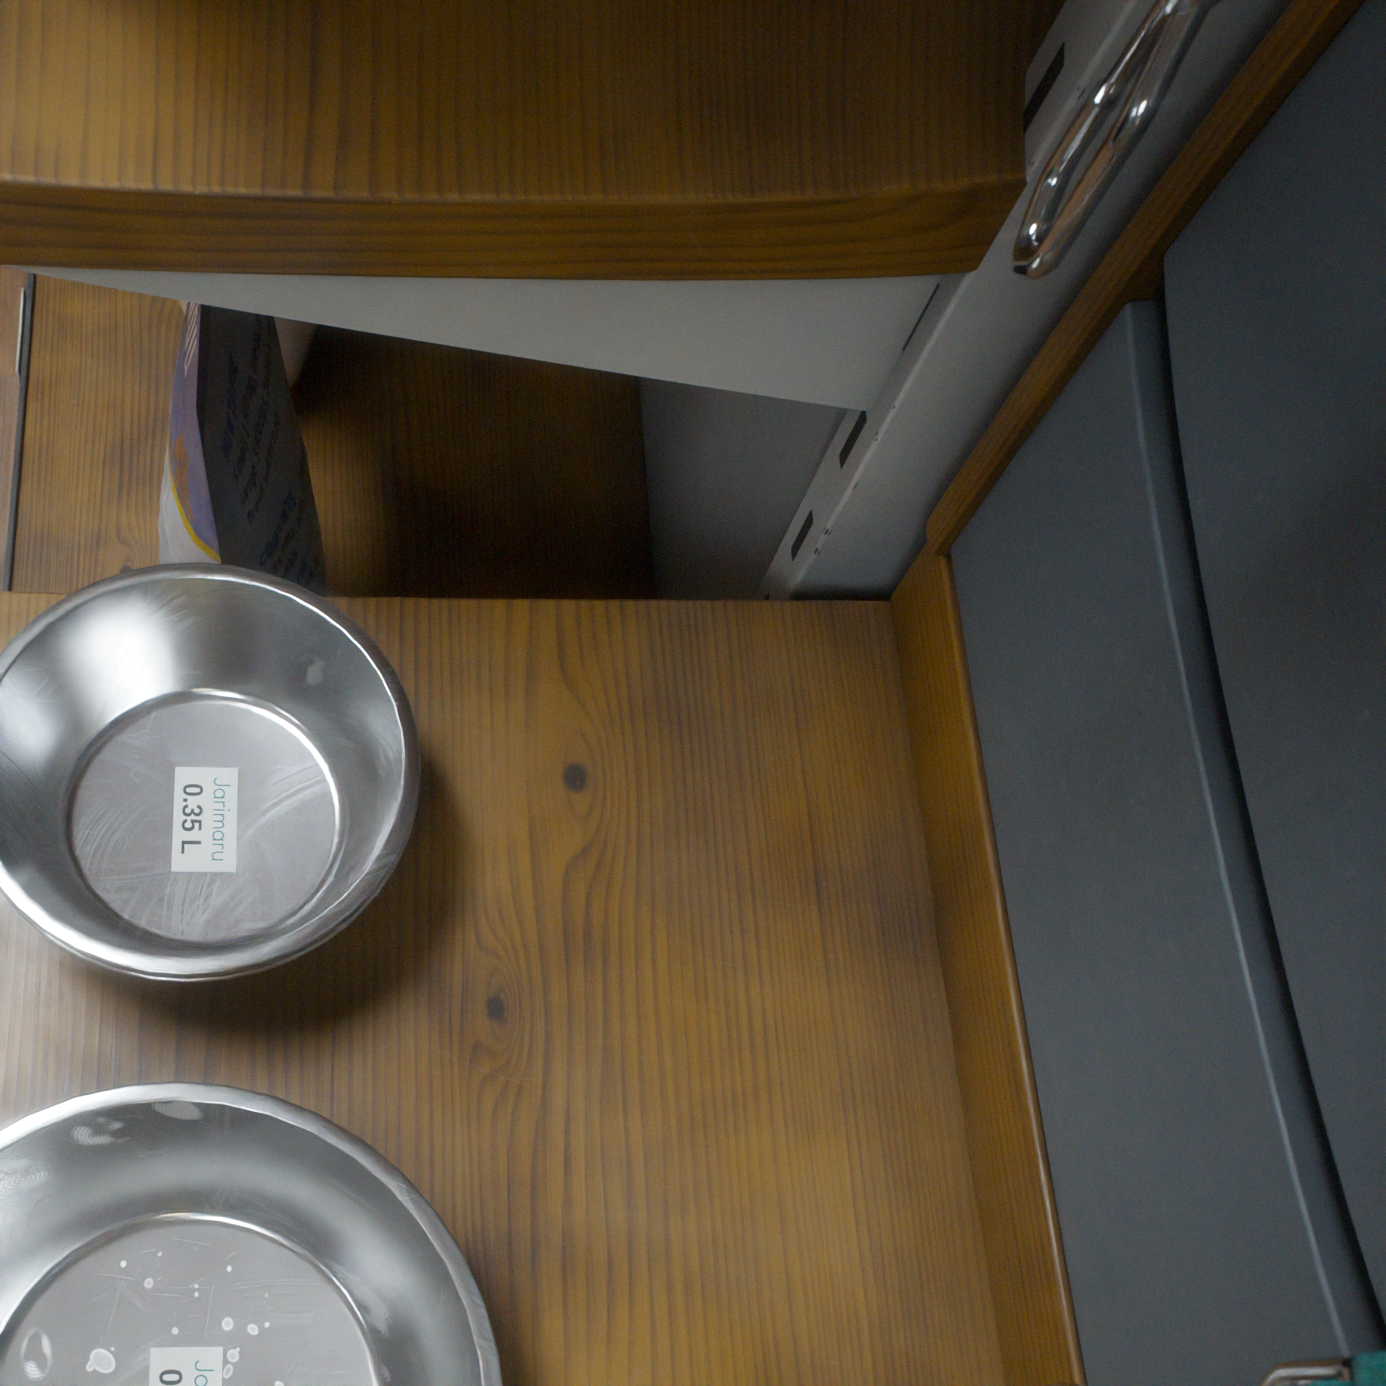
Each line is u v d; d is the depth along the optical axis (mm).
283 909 427
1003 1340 398
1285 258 303
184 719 447
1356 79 299
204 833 434
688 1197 413
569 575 791
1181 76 342
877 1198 415
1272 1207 287
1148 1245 328
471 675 468
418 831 449
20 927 433
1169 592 325
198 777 440
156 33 360
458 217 355
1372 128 292
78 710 432
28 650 408
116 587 414
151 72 357
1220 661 306
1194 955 312
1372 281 283
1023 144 357
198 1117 360
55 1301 387
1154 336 347
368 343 838
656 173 354
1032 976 382
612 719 464
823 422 520
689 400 717
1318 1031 275
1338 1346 272
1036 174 354
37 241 361
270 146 352
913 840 454
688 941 440
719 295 395
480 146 354
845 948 441
